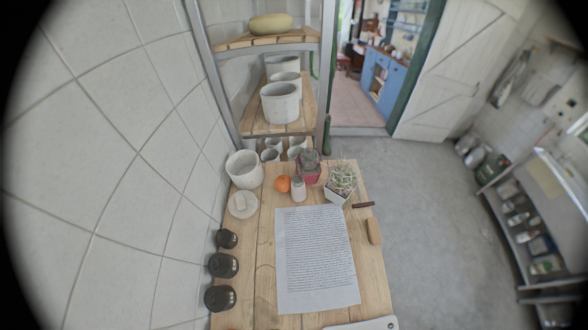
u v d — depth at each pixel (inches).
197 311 11.21
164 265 9.08
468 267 35.61
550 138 24.84
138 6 5.01
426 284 35.09
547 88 21.33
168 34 8.61
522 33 22.44
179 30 9.71
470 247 39.68
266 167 25.37
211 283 15.00
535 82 25.27
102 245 4.71
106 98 5.06
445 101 53.43
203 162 16.66
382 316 12.60
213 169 18.98
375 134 76.65
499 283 29.30
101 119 4.97
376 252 17.18
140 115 7.81
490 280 30.93
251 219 20.00
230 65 22.44
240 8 22.40
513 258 32.98
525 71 28.40
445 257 39.20
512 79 33.56
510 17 18.89
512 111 39.83
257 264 16.52
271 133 25.76
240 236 18.53
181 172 12.75
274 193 22.44
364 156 66.97
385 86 78.05
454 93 49.41
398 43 77.41
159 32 7.63
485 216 46.20
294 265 16.53
